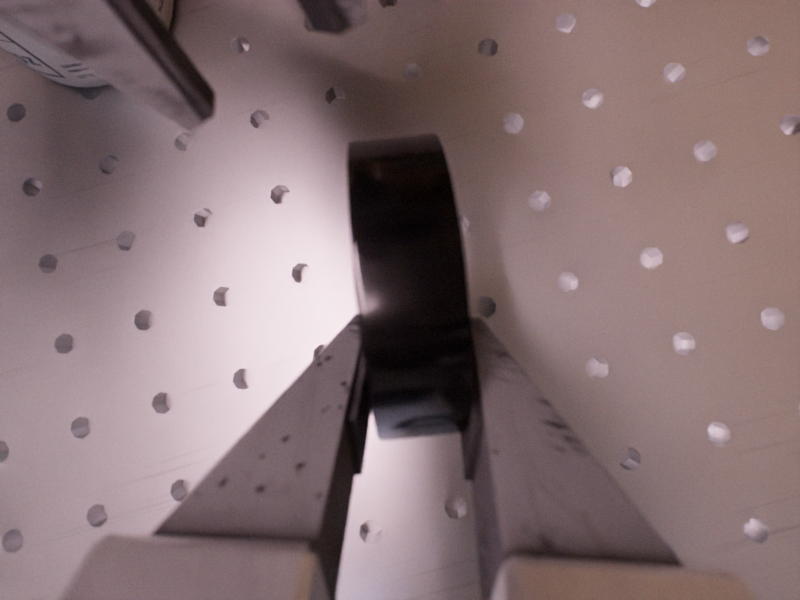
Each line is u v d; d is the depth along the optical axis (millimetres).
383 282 67
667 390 228
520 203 242
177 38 264
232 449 71
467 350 70
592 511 62
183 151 257
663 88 245
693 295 232
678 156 241
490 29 254
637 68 247
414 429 82
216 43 263
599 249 237
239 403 239
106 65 53
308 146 253
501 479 67
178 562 53
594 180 242
